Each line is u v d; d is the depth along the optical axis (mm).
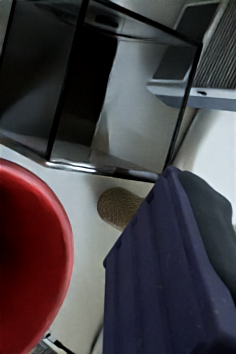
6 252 236
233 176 386
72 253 205
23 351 203
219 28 289
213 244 59
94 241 338
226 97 275
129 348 58
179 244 60
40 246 216
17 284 224
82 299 346
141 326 60
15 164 178
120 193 319
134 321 61
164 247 64
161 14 319
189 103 314
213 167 367
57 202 193
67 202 314
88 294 349
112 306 72
